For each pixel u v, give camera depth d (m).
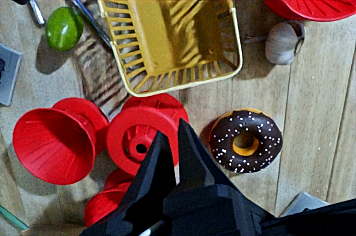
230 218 0.087
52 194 0.469
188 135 0.150
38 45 0.374
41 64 0.384
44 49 0.375
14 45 0.378
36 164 0.353
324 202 0.405
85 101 0.374
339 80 0.344
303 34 0.301
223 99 0.371
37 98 0.404
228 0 0.255
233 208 0.088
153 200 0.150
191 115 0.385
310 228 0.087
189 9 0.331
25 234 0.449
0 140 0.440
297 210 0.413
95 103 0.396
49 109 0.308
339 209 0.085
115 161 0.338
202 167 0.120
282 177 0.405
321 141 0.377
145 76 0.372
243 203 0.097
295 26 0.304
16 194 0.479
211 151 0.368
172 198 0.102
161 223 0.120
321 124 0.368
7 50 0.372
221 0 0.279
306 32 0.328
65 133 0.396
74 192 0.462
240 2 0.325
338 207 0.085
